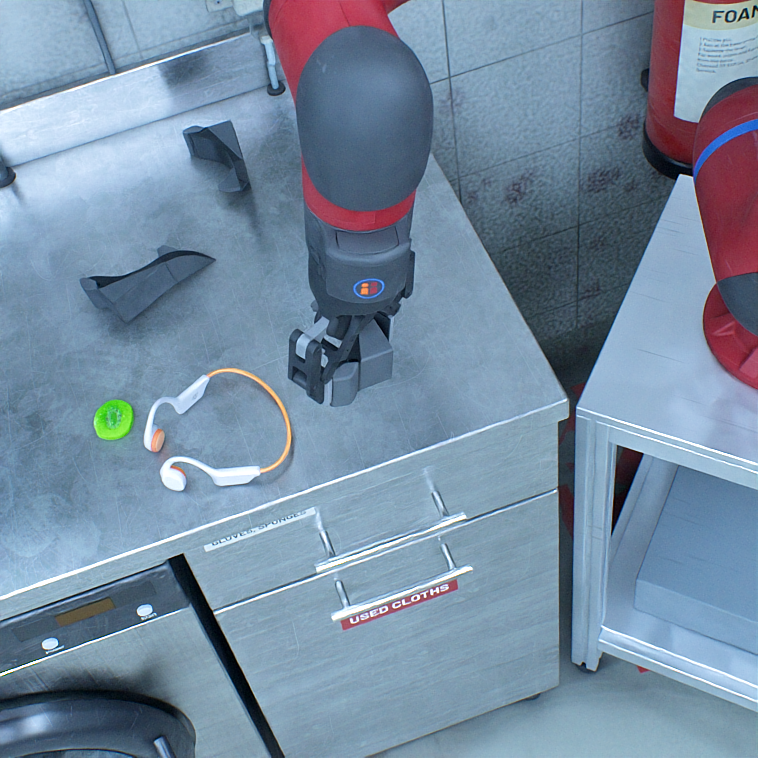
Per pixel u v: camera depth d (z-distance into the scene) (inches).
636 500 77.83
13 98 59.94
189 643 55.06
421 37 64.86
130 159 61.16
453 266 53.60
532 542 57.91
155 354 52.92
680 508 72.63
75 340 54.11
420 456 48.06
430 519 53.42
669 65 64.32
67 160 61.81
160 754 57.07
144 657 54.75
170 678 56.94
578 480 59.90
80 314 55.04
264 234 56.51
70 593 48.96
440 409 48.95
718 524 71.62
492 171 73.93
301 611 55.97
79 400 51.94
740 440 52.91
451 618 61.24
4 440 51.18
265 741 67.12
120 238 57.73
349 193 33.01
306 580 54.12
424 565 56.33
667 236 60.75
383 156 32.10
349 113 31.36
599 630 72.51
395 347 51.25
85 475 49.45
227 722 62.26
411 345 51.20
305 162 33.37
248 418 50.05
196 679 57.81
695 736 73.81
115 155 61.51
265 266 55.24
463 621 61.91
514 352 50.19
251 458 48.79
